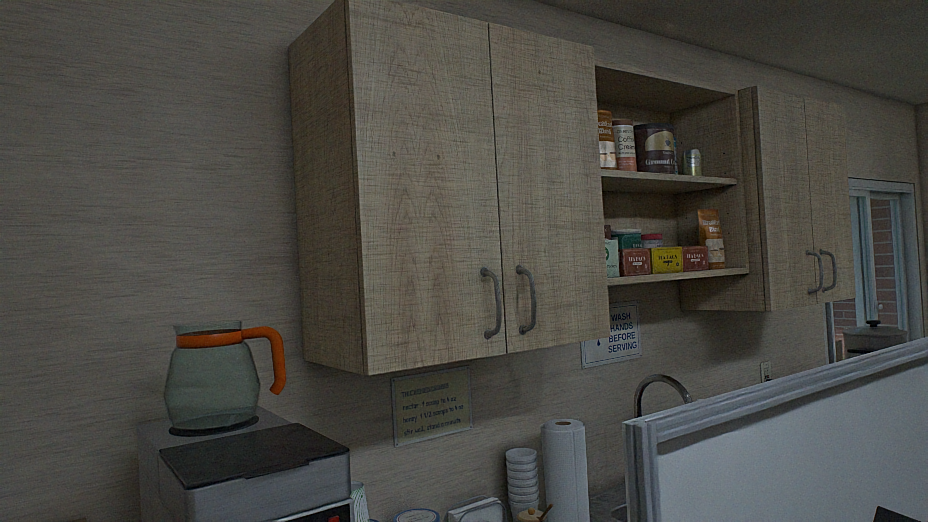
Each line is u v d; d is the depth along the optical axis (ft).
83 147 3.711
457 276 3.958
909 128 11.020
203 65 4.129
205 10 4.153
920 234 11.088
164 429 3.332
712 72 7.556
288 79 4.463
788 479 3.577
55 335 3.587
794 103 6.562
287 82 4.458
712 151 6.501
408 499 4.870
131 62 3.881
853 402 4.083
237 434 3.057
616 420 6.288
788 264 6.339
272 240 4.343
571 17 6.179
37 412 3.522
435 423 5.029
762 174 6.137
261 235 4.300
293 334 4.399
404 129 3.781
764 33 7.102
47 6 3.638
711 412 3.017
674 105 6.578
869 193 10.041
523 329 4.213
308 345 4.335
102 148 3.768
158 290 3.910
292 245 4.424
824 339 8.905
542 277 4.379
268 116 4.367
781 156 6.357
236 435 3.039
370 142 3.644
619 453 6.291
